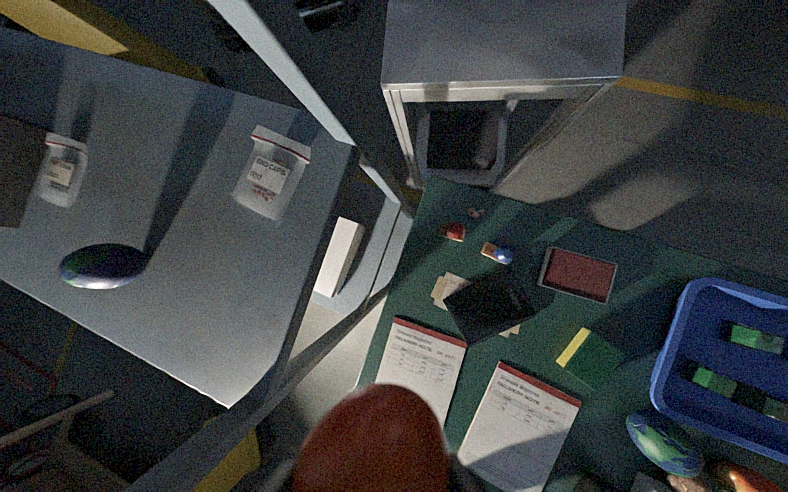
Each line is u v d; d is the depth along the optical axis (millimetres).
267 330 279
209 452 210
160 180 317
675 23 1003
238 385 282
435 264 369
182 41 1440
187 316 299
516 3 358
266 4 124
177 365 298
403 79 402
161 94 324
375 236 657
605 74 350
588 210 1022
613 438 318
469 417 350
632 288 323
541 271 337
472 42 386
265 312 281
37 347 1509
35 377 1499
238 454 1022
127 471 1348
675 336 287
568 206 1036
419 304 370
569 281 326
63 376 1462
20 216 355
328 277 611
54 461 1185
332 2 1149
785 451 269
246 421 250
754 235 921
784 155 918
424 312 368
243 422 247
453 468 81
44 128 356
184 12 1449
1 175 328
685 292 289
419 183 1033
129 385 1376
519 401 338
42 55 367
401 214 1036
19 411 1507
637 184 996
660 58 1006
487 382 348
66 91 355
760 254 915
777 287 297
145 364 1365
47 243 345
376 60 1222
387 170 422
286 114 290
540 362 338
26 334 1531
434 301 366
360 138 279
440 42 395
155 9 1489
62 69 358
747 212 928
